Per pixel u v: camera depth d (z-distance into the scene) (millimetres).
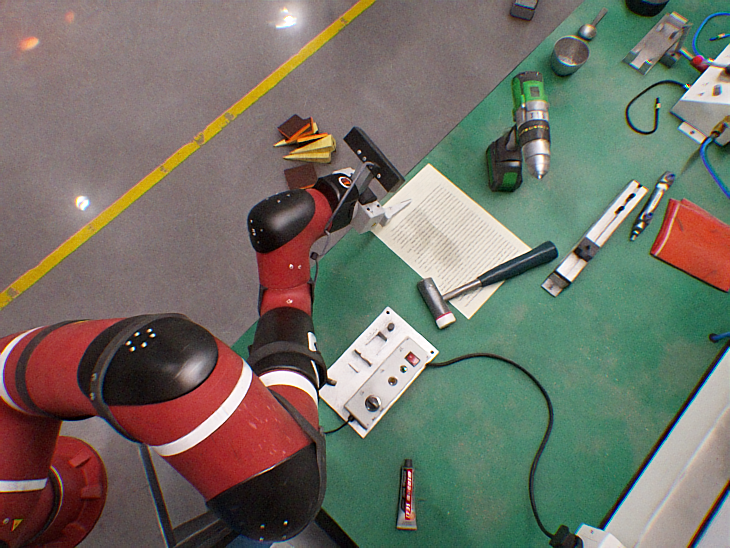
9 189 1998
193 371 401
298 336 684
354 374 984
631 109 1203
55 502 839
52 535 883
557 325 1031
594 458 951
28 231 1944
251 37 2264
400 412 969
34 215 1965
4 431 622
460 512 916
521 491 930
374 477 931
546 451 953
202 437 409
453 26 2311
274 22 2294
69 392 449
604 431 967
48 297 1863
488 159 1139
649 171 1151
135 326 438
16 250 1918
